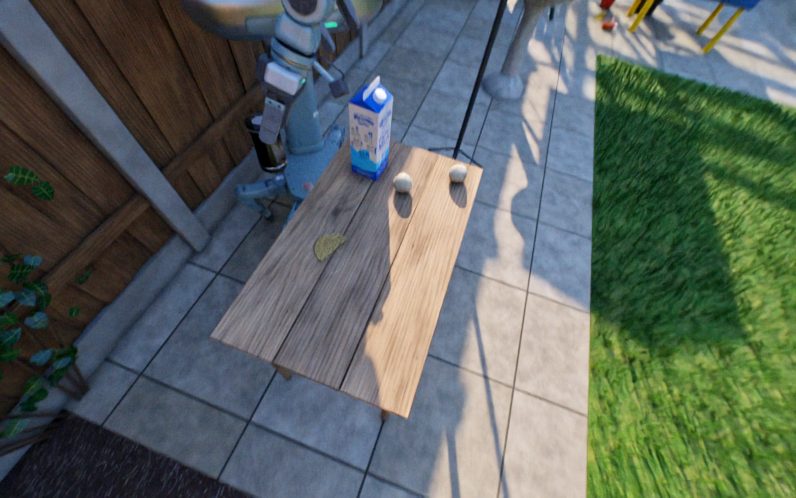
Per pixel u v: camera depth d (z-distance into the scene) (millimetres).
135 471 1011
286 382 1188
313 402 1162
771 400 1327
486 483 1084
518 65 2171
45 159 816
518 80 2270
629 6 3457
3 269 818
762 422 1277
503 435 1165
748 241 1791
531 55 2676
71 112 809
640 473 1141
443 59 2505
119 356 1179
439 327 1356
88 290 1037
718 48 3111
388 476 1068
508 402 1226
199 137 1243
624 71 2680
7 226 789
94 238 982
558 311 1451
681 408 1275
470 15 2962
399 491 1050
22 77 725
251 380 1180
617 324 1442
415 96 2211
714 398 1308
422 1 3020
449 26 2806
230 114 1343
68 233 924
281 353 655
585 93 2445
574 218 1758
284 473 1045
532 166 1949
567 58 2709
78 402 1092
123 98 951
